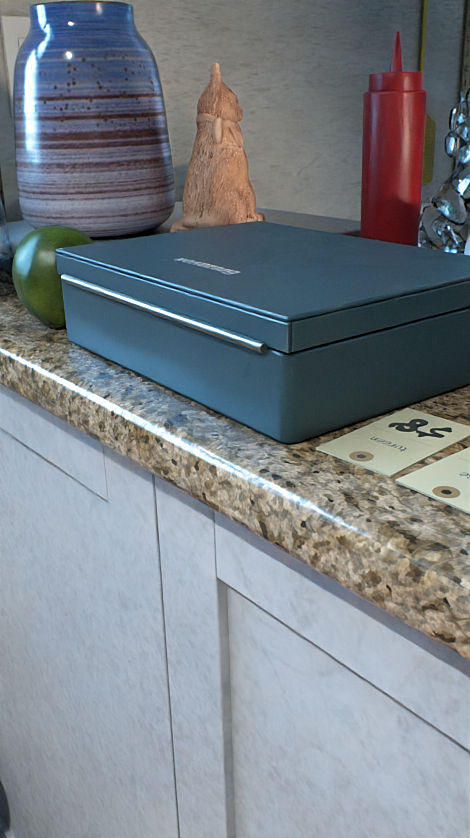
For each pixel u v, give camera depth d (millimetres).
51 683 781
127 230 752
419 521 329
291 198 1361
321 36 1304
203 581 479
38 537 704
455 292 442
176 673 540
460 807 364
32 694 839
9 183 1053
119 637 621
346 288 424
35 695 832
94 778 753
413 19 1420
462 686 333
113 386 492
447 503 342
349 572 335
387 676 369
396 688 366
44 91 700
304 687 438
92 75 693
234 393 425
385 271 461
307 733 448
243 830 540
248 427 426
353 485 361
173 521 489
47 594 724
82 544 631
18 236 785
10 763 986
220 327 419
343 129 1390
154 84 734
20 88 718
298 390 392
